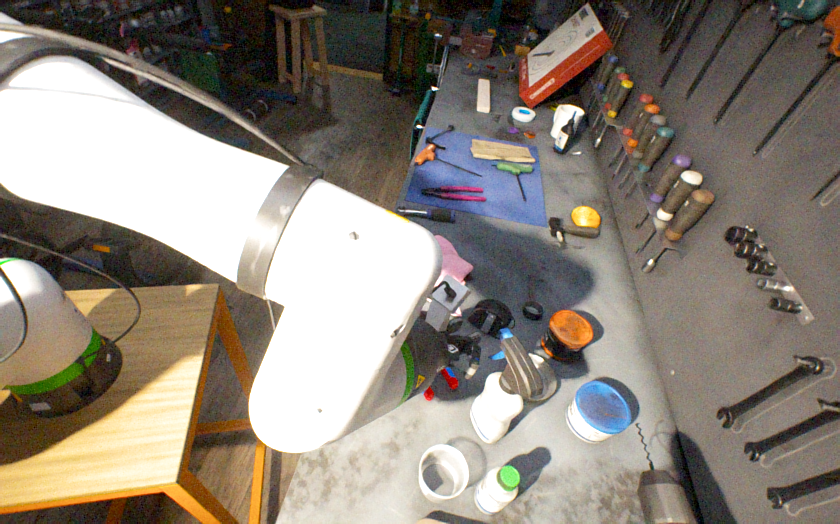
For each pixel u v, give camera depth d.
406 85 3.881
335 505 0.541
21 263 0.554
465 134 1.337
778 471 0.464
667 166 0.774
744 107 0.655
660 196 0.804
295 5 3.142
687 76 0.851
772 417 0.486
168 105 3.078
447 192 1.087
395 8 3.347
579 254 0.962
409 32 3.563
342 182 2.643
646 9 1.153
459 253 0.921
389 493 0.557
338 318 0.281
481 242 0.957
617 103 1.137
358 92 3.674
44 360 0.574
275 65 3.544
